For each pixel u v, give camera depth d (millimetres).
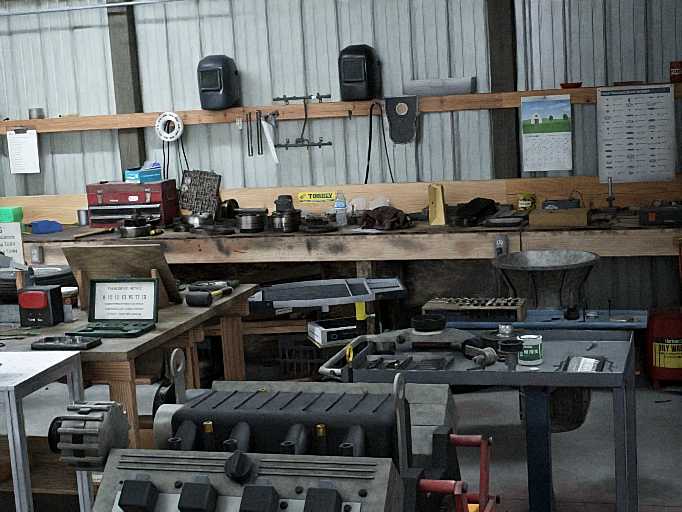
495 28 6799
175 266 7695
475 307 4147
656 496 4764
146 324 4464
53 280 5206
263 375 7152
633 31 6678
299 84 7298
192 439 2191
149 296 4516
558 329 4433
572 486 4937
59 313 4668
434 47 7019
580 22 6756
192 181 7429
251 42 7344
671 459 5193
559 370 3626
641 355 6585
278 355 7355
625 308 6940
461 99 6883
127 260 4841
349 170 7313
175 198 7437
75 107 7770
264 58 7337
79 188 7856
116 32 7489
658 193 6646
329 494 1887
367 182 7272
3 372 3851
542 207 6653
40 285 5177
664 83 6543
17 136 7763
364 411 2141
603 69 6758
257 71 7364
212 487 1959
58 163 7871
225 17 7367
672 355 6184
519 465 5240
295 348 6932
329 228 6483
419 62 7059
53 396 6968
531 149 6804
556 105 6724
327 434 2137
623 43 6704
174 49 7501
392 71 7116
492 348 3876
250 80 7389
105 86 7686
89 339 4273
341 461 1969
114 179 7776
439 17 6982
